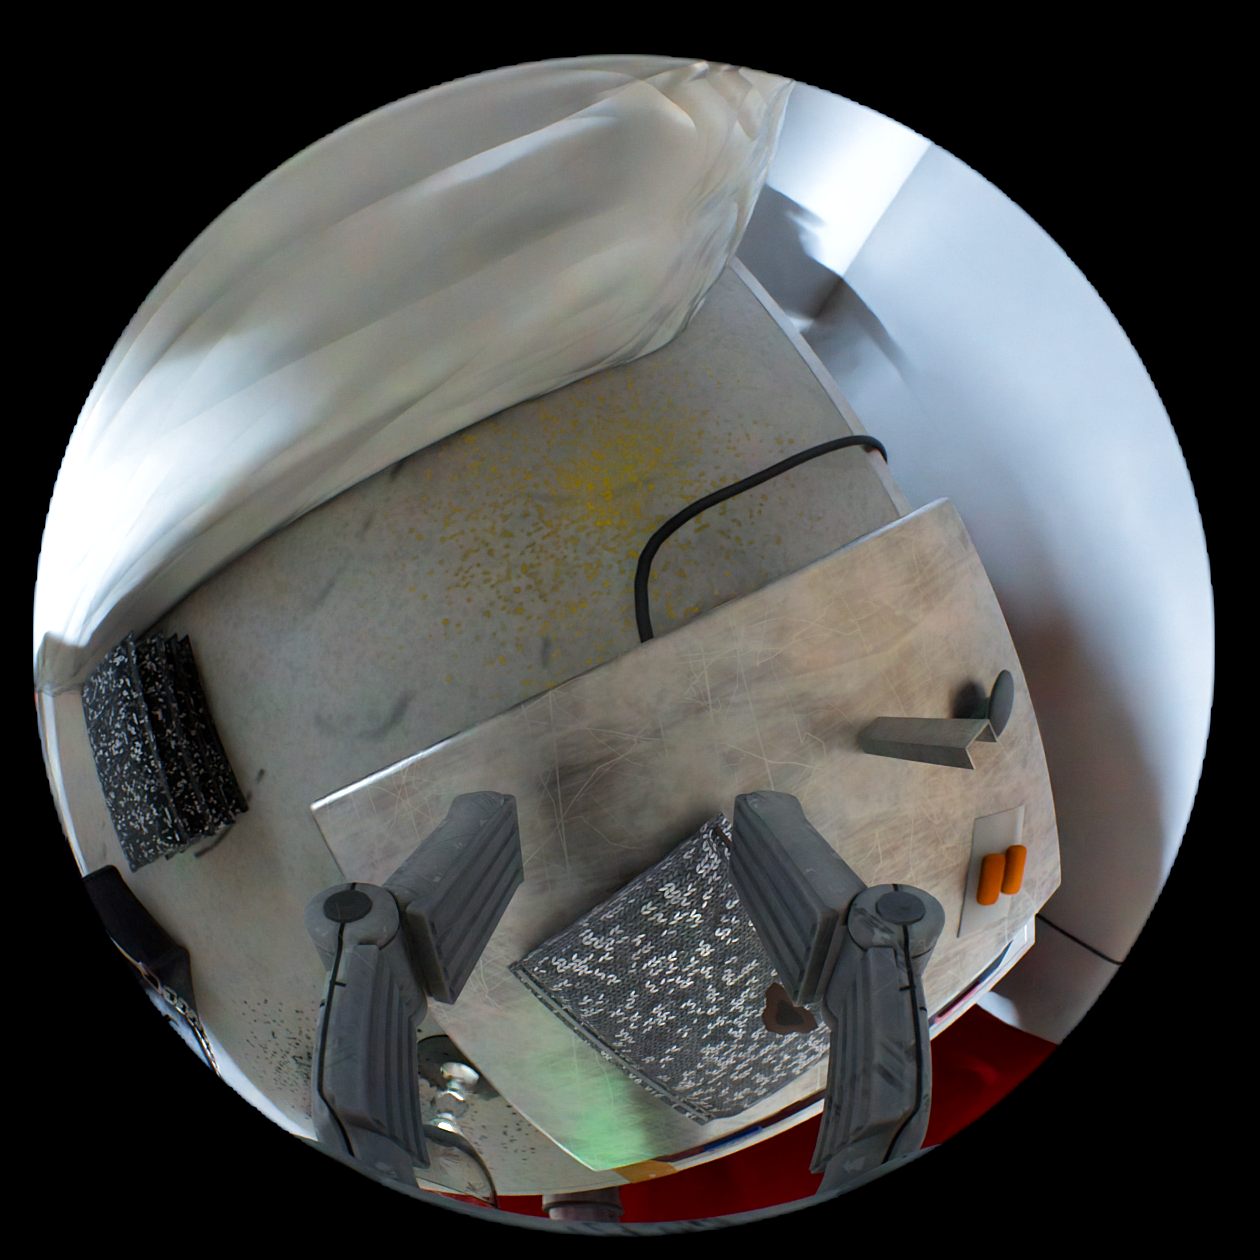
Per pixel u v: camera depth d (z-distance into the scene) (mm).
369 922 56
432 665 263
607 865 159
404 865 73
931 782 173
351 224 104
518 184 125
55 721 208
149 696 184
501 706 264
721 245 199
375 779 154
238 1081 185
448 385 219
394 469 272
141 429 110
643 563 246
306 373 161
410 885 66
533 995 150
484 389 239
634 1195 615
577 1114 144
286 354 143
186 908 221
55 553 92
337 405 189
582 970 134
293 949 232
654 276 204
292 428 183
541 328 210
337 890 61
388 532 268
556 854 157
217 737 233
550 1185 218
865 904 59
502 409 268
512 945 152
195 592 250
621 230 167
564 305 201
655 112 102
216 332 105
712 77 74
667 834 162
